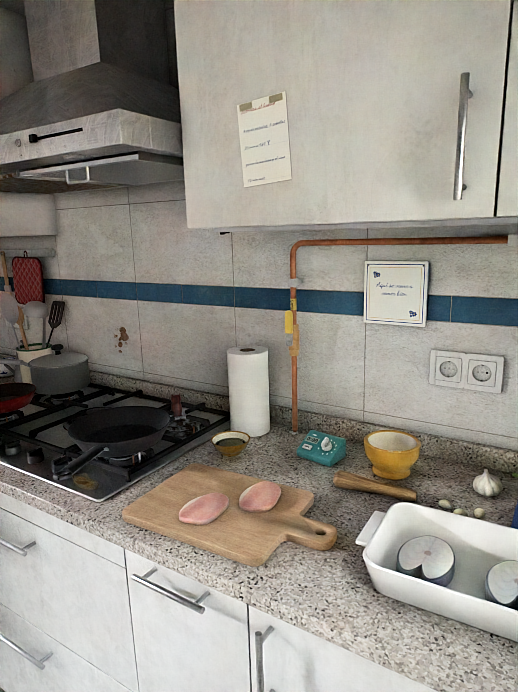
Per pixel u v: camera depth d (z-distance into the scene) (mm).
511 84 683
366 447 1088
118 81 1078
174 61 1363
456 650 640
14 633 1347
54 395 1633
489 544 812
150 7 1302
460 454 1145
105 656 1112
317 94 833
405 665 634
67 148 959
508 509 954
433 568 750
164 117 985
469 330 1093
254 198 941
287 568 805
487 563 793
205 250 1442
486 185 725
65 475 869
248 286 1387
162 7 1337
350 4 774
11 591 1302
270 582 774
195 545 865
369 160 809
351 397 1286
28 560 1214
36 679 1333
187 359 1573
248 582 775
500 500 986
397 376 1205
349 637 673
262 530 881
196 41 937
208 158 978
